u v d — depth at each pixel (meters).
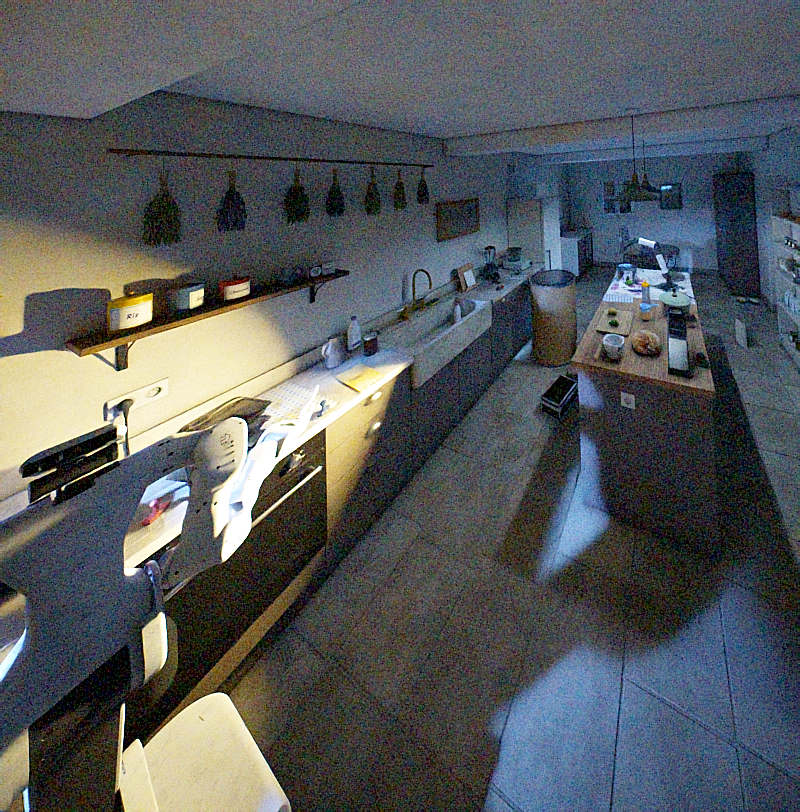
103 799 0.679
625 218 6.160
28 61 0.657
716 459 1.939
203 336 1.394
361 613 1.301
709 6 0.834
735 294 4.534
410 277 2.516
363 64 1.125
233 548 0.820
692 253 5.635
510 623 1.253
